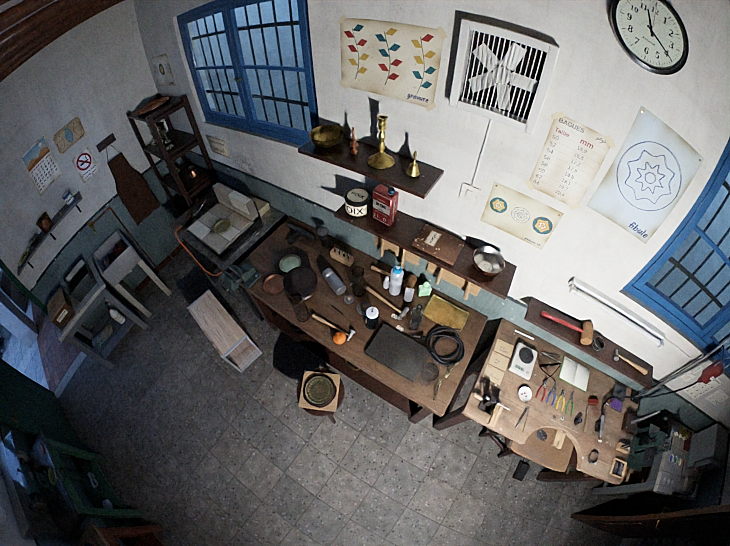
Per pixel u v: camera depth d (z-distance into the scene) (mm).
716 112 253
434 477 1756
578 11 409
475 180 1047
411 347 1473
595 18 390
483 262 1218
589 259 945
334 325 1572
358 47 883
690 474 698
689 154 427
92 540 586
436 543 1448
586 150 697
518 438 1130
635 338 995
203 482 1660
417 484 1732
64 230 1616
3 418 604
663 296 805
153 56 1530
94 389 1971
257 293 1693
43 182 1239
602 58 467
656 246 700
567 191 835
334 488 1720
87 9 606
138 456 1684
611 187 712
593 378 1264
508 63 647
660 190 582
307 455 1861
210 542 1358
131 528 1010
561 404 1204
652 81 394
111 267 1901
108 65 1302
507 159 904
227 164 2103
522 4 496
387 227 1346
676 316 784
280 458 1837
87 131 1464
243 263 1832
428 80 854
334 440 1934
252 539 1433
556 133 728
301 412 2056
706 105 275
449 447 1884
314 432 1968
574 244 952
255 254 1876
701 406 790
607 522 999
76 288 1606
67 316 1574
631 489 1048
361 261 1834
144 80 1709
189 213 2158
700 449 702
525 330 1467
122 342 2317
